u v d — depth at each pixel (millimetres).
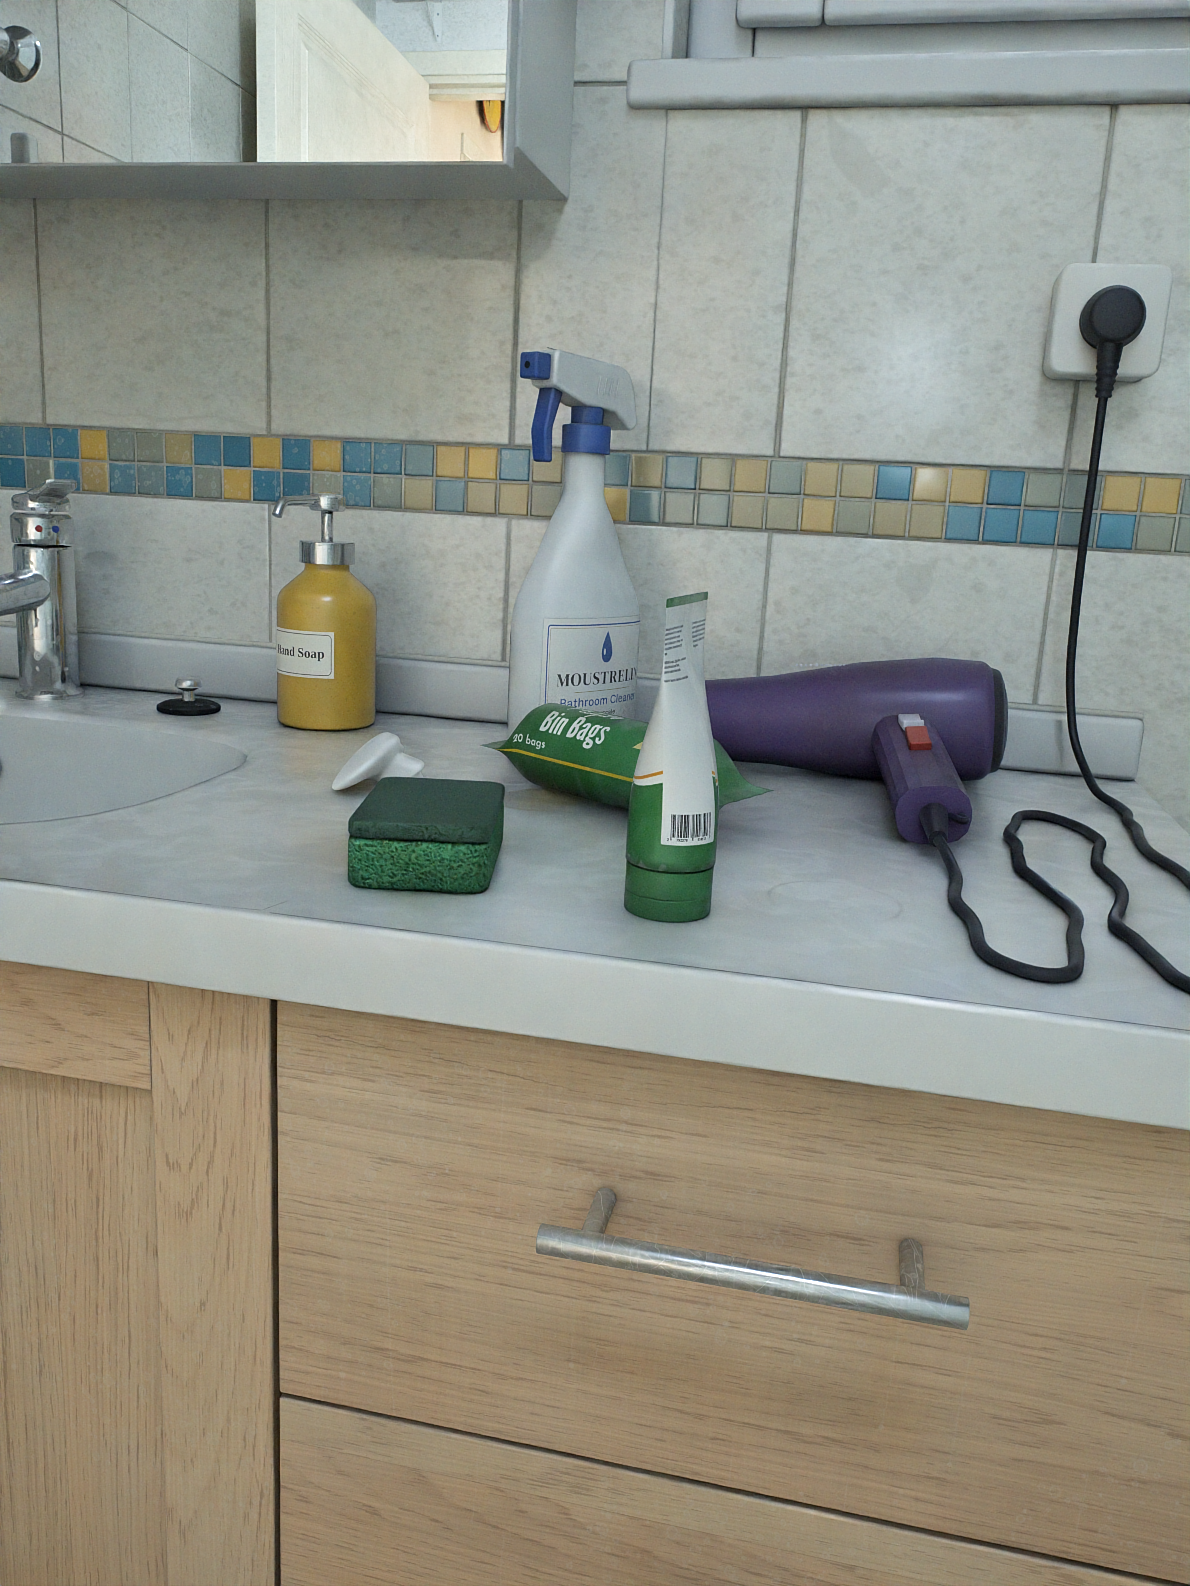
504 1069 530
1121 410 853
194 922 527
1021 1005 466
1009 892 607
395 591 995
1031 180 835
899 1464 529
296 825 659
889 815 751
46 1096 596
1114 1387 501
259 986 527
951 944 529
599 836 669
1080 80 806
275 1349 593
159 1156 579
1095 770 892
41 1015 577
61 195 974
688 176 881
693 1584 565
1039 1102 464
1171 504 858
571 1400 558
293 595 899
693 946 510
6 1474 655
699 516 930
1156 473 857
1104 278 805
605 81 880
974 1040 464
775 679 849
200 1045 561
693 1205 524
